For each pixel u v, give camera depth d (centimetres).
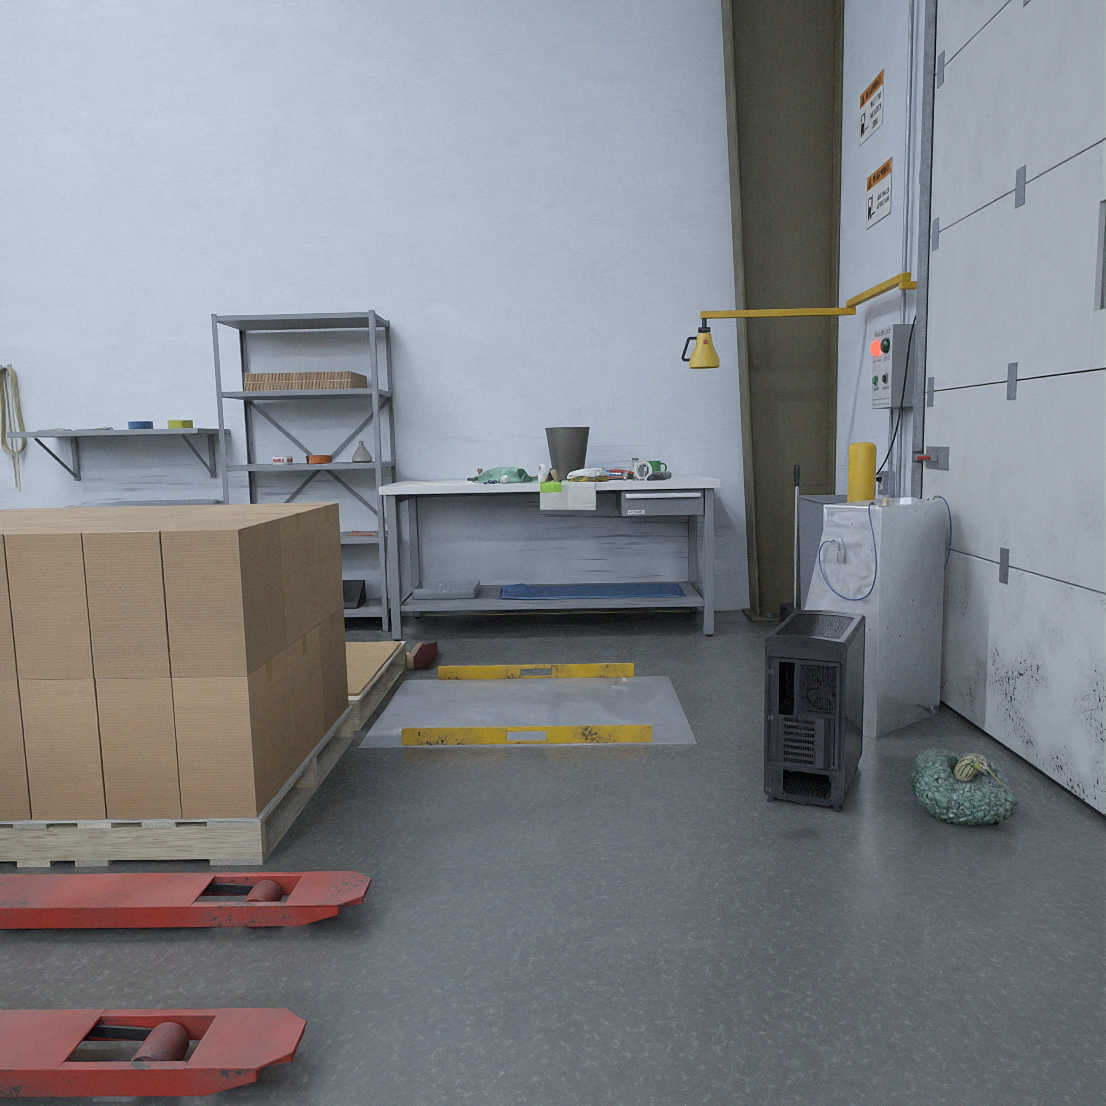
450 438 558.5
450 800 276.7
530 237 542.0
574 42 527.4
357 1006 176.3
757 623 527.5
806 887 218.8
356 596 542.9
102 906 202.2
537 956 192.0
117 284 550.9
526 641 493.5
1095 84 248.8
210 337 553.8
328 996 179.7
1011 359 298.9
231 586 228.6
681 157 534.3
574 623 538.9
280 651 257.9
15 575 229.5
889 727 330.0
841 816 259.0
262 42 531.2
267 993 181.1
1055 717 275.6
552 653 464.4
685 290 544.0
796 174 514.5
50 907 202.3
